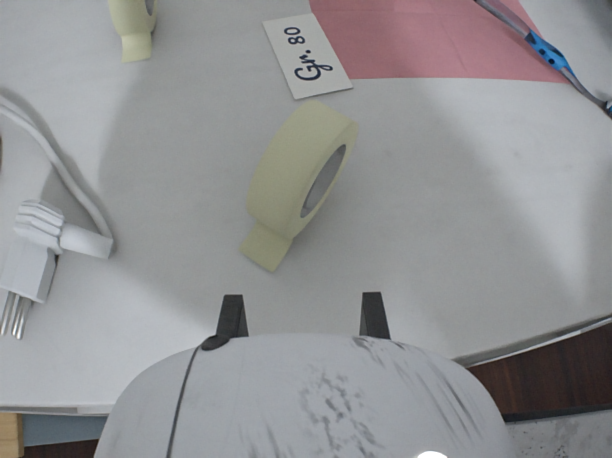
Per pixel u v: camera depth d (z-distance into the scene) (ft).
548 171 0.734
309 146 0.495
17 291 0.474
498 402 2.922
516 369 3.033
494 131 0.758
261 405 0.172
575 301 0.632
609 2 1.049
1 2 0.842
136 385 0.212
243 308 0.318
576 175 0.738
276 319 0.591
